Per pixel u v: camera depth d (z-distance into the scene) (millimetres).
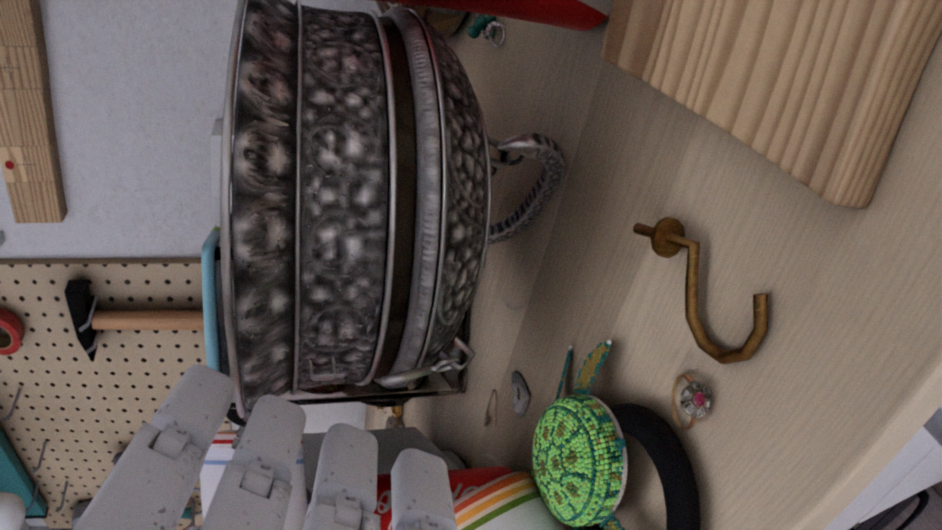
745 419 161
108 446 725
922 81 102
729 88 144
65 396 648
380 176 181
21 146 445
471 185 198
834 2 106
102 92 465
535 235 302
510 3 206
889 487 246
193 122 517
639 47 182
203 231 591
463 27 411
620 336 229
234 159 155
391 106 183
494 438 357
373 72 187
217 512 93
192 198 565
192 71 487
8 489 682
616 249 232
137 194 540
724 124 147
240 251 159
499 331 349
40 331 580
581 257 258
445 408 455
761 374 156
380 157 182
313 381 222
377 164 181
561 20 220
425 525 124
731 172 168
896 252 112
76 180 506
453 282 200
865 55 100
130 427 714
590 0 207
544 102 290
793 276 145
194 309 633
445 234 189
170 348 655
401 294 197
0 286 528
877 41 96
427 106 186
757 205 158
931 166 102
